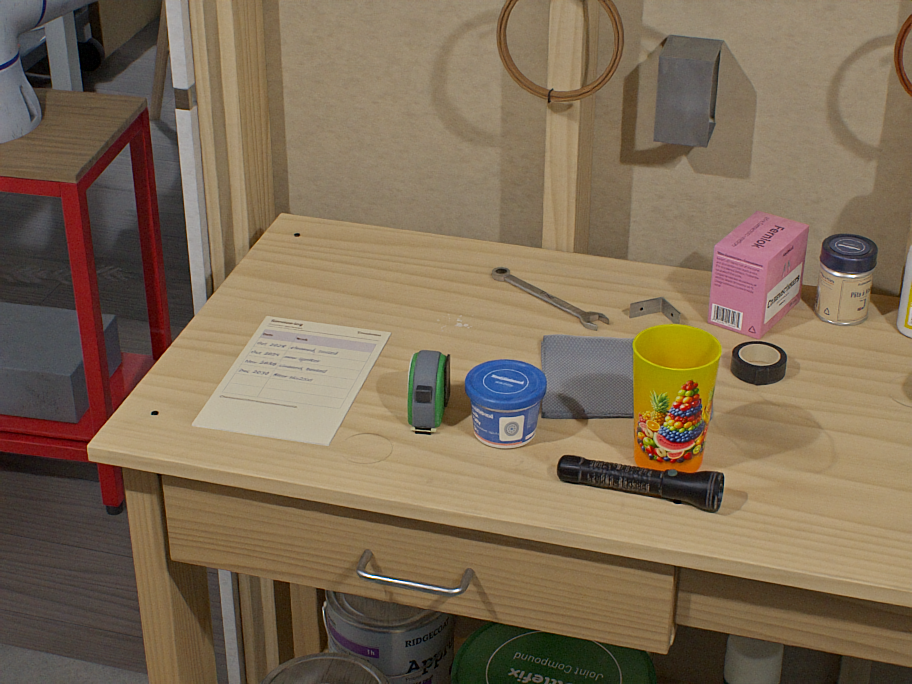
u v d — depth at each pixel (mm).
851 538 1524
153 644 1800
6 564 2850
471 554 1595
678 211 2019
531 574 1587
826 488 1588
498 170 2058
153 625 1785
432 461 1624
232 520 1658
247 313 1860
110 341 3043
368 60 2032
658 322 1844
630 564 1548
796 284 1855
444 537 1594
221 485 1639
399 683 2098
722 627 1573
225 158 2053
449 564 1609
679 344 1601
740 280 1792
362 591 1658
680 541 1520
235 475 1611
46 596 2780
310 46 2044
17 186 2651
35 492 3022
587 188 2009
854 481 1597
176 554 1703
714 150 1966
